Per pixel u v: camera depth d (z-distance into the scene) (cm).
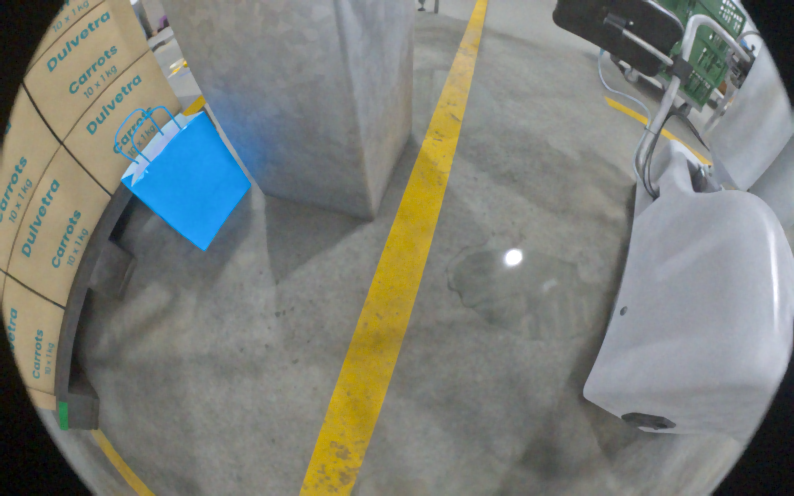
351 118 27.5
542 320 39.1
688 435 20.3
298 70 22.8
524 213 49.2
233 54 21.4
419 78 72.8
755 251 9.2
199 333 37.0
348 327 39.2
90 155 25.7
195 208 40.3
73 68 12.7
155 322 36.9
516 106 66.9
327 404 33.1
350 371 35.8
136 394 28.2
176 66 102.9
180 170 34.4
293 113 28.6
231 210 49.5
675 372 14.8
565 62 89.2
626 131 66.3
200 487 21.2
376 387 34.7
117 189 35.6
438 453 29.4
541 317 39.4
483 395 33.8
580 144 60.4
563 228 47.6
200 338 36.6
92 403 20.6
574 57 94.8
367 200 42.0
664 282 25.7
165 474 20.2
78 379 20.9
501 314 39.9
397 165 54.8
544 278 42.7
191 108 48.8
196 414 29.4
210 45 20.2
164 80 38.8
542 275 43.0
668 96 29.2
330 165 36.3
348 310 40.5
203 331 37.3
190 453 24.9
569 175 54.5
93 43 14.5
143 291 39.8
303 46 20.0
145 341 34.5
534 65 83.1
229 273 43.0
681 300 20.1
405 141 55.4
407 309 40.6
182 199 36.8
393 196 50.9
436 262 44.5
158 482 18.1
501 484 25.7
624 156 59.6
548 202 50.6
